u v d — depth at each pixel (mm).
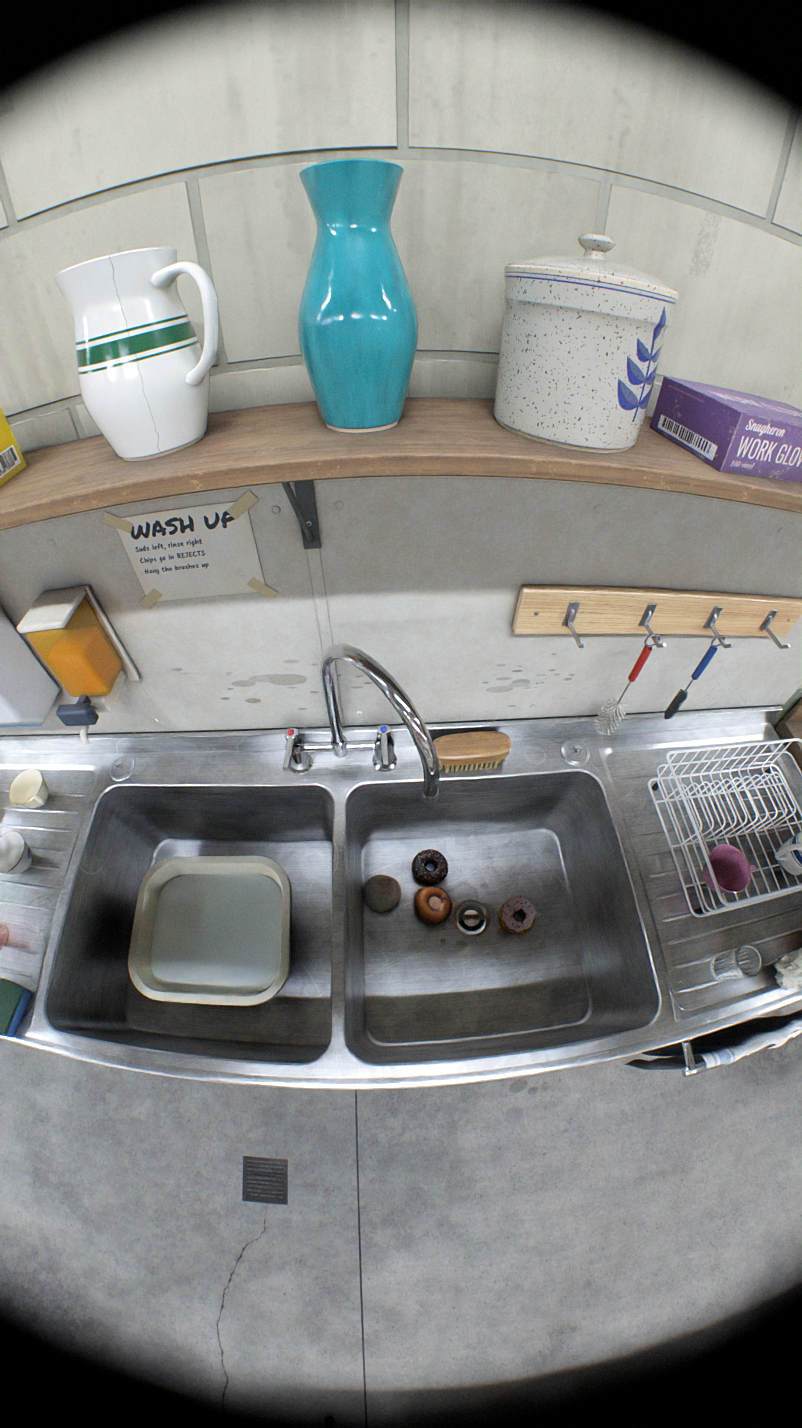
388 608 686
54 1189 856
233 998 744
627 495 533
